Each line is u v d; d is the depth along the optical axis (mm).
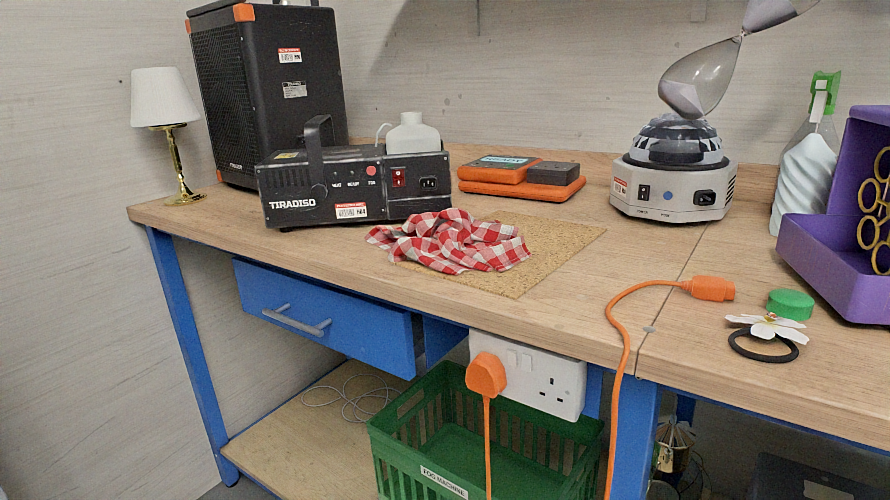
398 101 1321
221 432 1357
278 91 1011
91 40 984
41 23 909
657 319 521
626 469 555
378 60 1314
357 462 1290
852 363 427
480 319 575
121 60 1038
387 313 718
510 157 1077
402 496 1092
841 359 434
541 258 685
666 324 510
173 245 1156
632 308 545
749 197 891
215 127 1134
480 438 1314
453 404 1338
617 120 1005
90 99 1004
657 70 930
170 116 989
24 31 890
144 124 979
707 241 720
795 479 790
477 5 1088
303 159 828
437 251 692
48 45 926
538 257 689
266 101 993
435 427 1321
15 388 979
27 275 966
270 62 983
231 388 1423
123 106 1059
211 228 905
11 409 978
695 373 443
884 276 443
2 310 940
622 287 595
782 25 793
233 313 1386
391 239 790
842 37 753
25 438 1007
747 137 879
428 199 846
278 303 892
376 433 1063
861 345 452
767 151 868
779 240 627
